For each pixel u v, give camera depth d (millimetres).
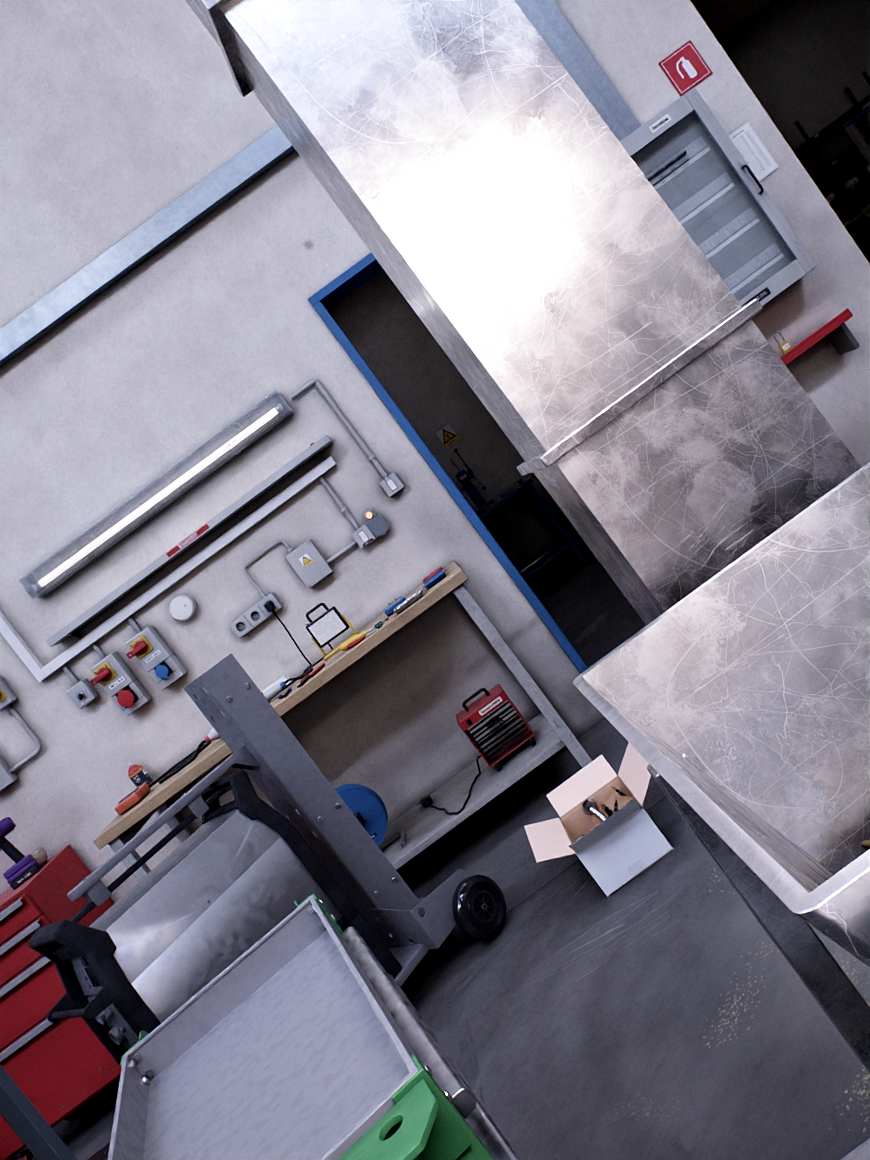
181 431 3851
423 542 3910
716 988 1972
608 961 2325
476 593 3929
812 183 3889
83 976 2439
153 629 3860
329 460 3839
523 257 1181
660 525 1176
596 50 3829
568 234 1181
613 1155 1745
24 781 3903
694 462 1176
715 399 1177
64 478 3844
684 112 3689
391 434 3882
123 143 3782
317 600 3907
